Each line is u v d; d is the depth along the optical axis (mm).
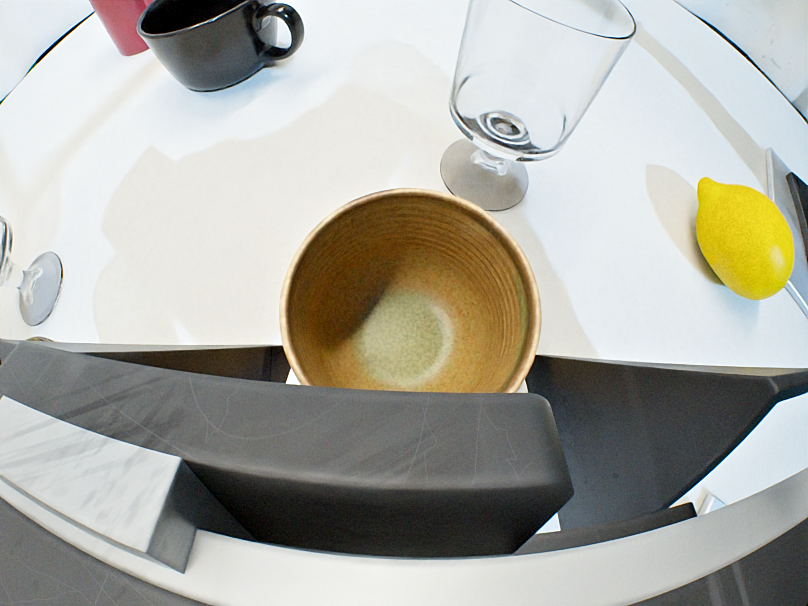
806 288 207
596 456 69
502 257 130
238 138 224
